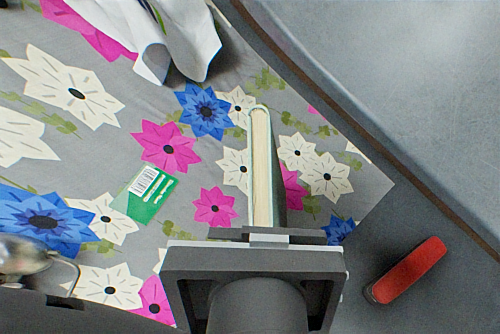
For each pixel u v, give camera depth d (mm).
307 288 186
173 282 152
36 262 389
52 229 424
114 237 430
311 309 214
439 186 255
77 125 443
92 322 71
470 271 495
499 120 263
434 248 442
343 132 494
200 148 459
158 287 429
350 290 466
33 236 422
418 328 473
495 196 255
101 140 443
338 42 252
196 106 466
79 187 433
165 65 448
